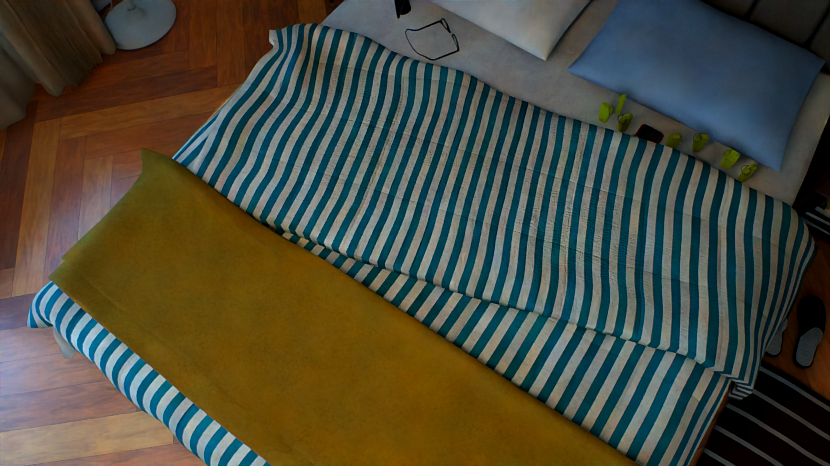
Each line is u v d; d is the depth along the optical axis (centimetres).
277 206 182.3
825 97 198.8
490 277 169.2
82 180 269.7
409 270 171.4
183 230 183.7
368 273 177.1
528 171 185.7
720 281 166.1
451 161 188.6
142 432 219.8
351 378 162.1
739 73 188.5
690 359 160.5
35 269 251.2
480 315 170.0
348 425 156.7
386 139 193.3
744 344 159.1
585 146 186.8
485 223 178.7
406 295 173.6
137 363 166.6
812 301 224.3
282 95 202.2
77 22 274.9
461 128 193.7
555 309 164.3
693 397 156.7
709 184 180.8
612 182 182.5
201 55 298.4
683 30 197.1
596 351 163.9
